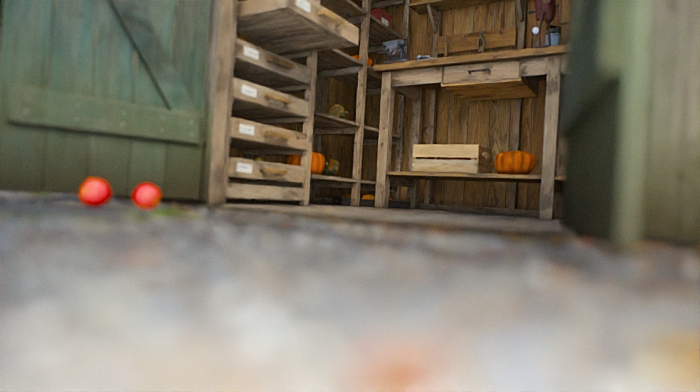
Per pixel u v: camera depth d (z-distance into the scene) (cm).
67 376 17.4
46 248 47.3
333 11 295.0
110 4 150.1
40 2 137.2
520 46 305.9
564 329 27.5
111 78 151.4
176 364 16.9
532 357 22.3
